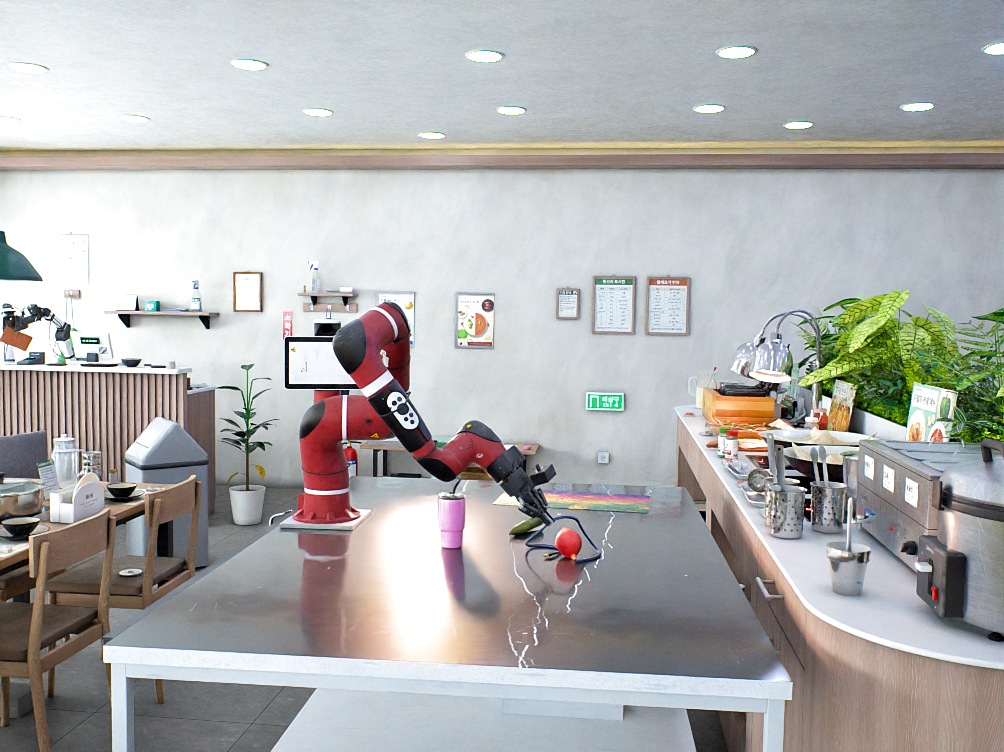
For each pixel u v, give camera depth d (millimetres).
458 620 1943
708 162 6864
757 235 7051
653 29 4142
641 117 5996
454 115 6030
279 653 1740
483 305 7329
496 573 2297
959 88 5107
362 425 2688
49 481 3592
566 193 7200
